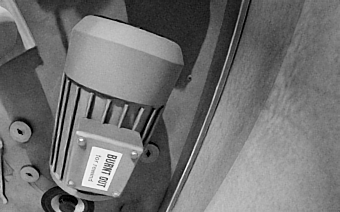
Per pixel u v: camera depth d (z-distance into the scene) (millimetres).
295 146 152
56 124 281
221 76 252
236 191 260
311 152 132
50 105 364
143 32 155
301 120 139
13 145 438
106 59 173
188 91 322
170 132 393
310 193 136
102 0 219
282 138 169
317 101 115
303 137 140
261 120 200
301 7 94
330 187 113
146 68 175
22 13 233
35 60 296
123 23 155
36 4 223
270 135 187
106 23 156
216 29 229
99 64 179
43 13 235
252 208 224
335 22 69
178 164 443
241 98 234
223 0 190
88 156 224
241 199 248
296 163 152
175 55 175
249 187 231
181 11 219
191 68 288
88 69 188
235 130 257
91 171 240
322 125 115
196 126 349
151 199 553
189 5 209
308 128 132
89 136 205
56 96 349
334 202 109
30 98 352
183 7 213
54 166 319
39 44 275
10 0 208
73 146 215
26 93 344
